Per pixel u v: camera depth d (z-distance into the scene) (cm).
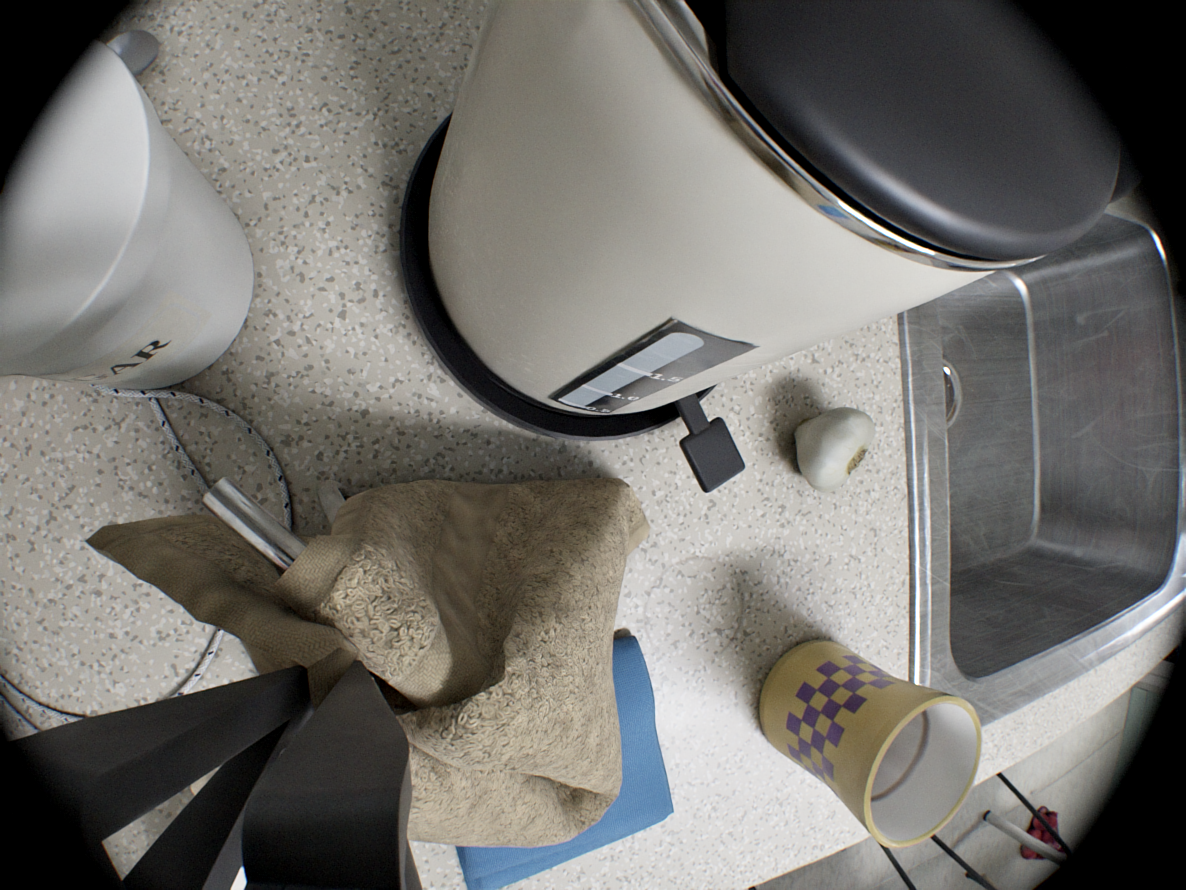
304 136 24.3
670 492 30.1
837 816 34.5
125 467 22.9
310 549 13.3
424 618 14.5
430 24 25.5
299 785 6.6
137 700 23.3
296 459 24.9
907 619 35.2
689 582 30.6
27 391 21.5
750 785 32.4
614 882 30.3
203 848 8.7
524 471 27.8
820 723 27.4
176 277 16.6
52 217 12.3
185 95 22.7
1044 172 7.4
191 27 22.4
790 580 32.4
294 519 25.0
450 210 17.3
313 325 24.9
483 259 16.4
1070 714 41.7
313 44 24.1
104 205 12.7
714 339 12.8
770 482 31.7
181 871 8.3
